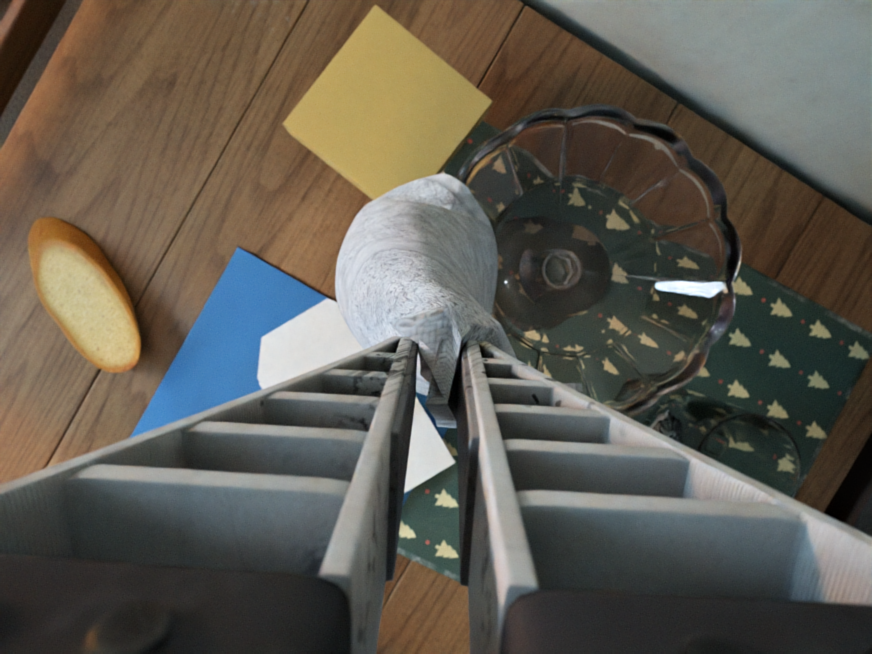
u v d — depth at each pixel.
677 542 0.051
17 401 0.527
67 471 0.051
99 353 0.508
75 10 1.213
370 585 0.052
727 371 0.562
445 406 0.102
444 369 0.103
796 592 0.051
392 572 0.072
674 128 0.545
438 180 0.374
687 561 0.052
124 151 0.519
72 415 0.531
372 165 0.451
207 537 0.052
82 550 0.053
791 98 0.485
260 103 0.523
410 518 0.554
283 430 0.064
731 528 0.051
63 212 0.519
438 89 0.450
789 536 0.051
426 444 0.540
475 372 0.090
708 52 0.488
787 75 0.462
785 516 0.051
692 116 0.545
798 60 0.440
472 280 0.247
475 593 0.061
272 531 0.052
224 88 0.520
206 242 0.528
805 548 0.050
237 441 0.063
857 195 0.564
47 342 0.525
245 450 0.063
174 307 0.530
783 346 0.564
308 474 0.064
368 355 0.098
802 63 0.441
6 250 0.518
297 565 0.053
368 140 0.450
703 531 0.051
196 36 0.516
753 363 0.563
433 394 0.103
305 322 0.531
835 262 0.562
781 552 0.051
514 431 0.075
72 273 0.503
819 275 0.562
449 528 0.557
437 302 0.117
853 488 0.702
